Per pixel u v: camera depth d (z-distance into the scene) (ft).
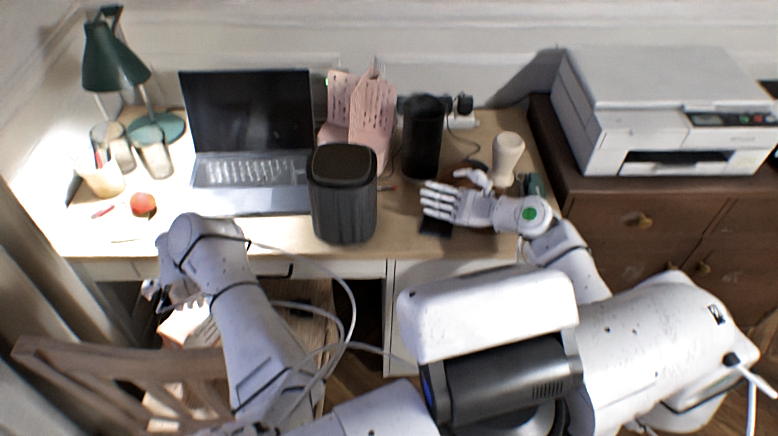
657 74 4.112
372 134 4.317
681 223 4.328
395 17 4.362
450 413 1.179
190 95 4.112
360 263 3.936
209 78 4.058
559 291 1.211
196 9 4.290
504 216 3.251
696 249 4.600
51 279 3.215
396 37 4.574
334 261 3.910
